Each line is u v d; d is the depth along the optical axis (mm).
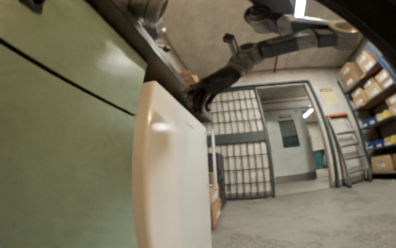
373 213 480
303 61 2186
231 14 1391
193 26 1589
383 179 1062
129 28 222
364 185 1155
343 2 119
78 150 145
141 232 217
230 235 748
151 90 343
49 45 105
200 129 690
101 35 183
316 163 4848
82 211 120
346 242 335
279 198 1616
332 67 2204
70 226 96
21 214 56
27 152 86
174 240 275
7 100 70
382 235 233
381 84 1108
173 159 382
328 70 2207
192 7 1288
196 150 583
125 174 213
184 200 391
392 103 983
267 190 1805
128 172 220
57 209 93
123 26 215
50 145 112
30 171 83
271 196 1710
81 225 109
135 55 279
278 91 3325
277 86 2369
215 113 2454
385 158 1104
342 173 1568
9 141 70
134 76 274
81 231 104
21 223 51
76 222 106
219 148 2217
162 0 200
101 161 175
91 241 107
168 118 395
